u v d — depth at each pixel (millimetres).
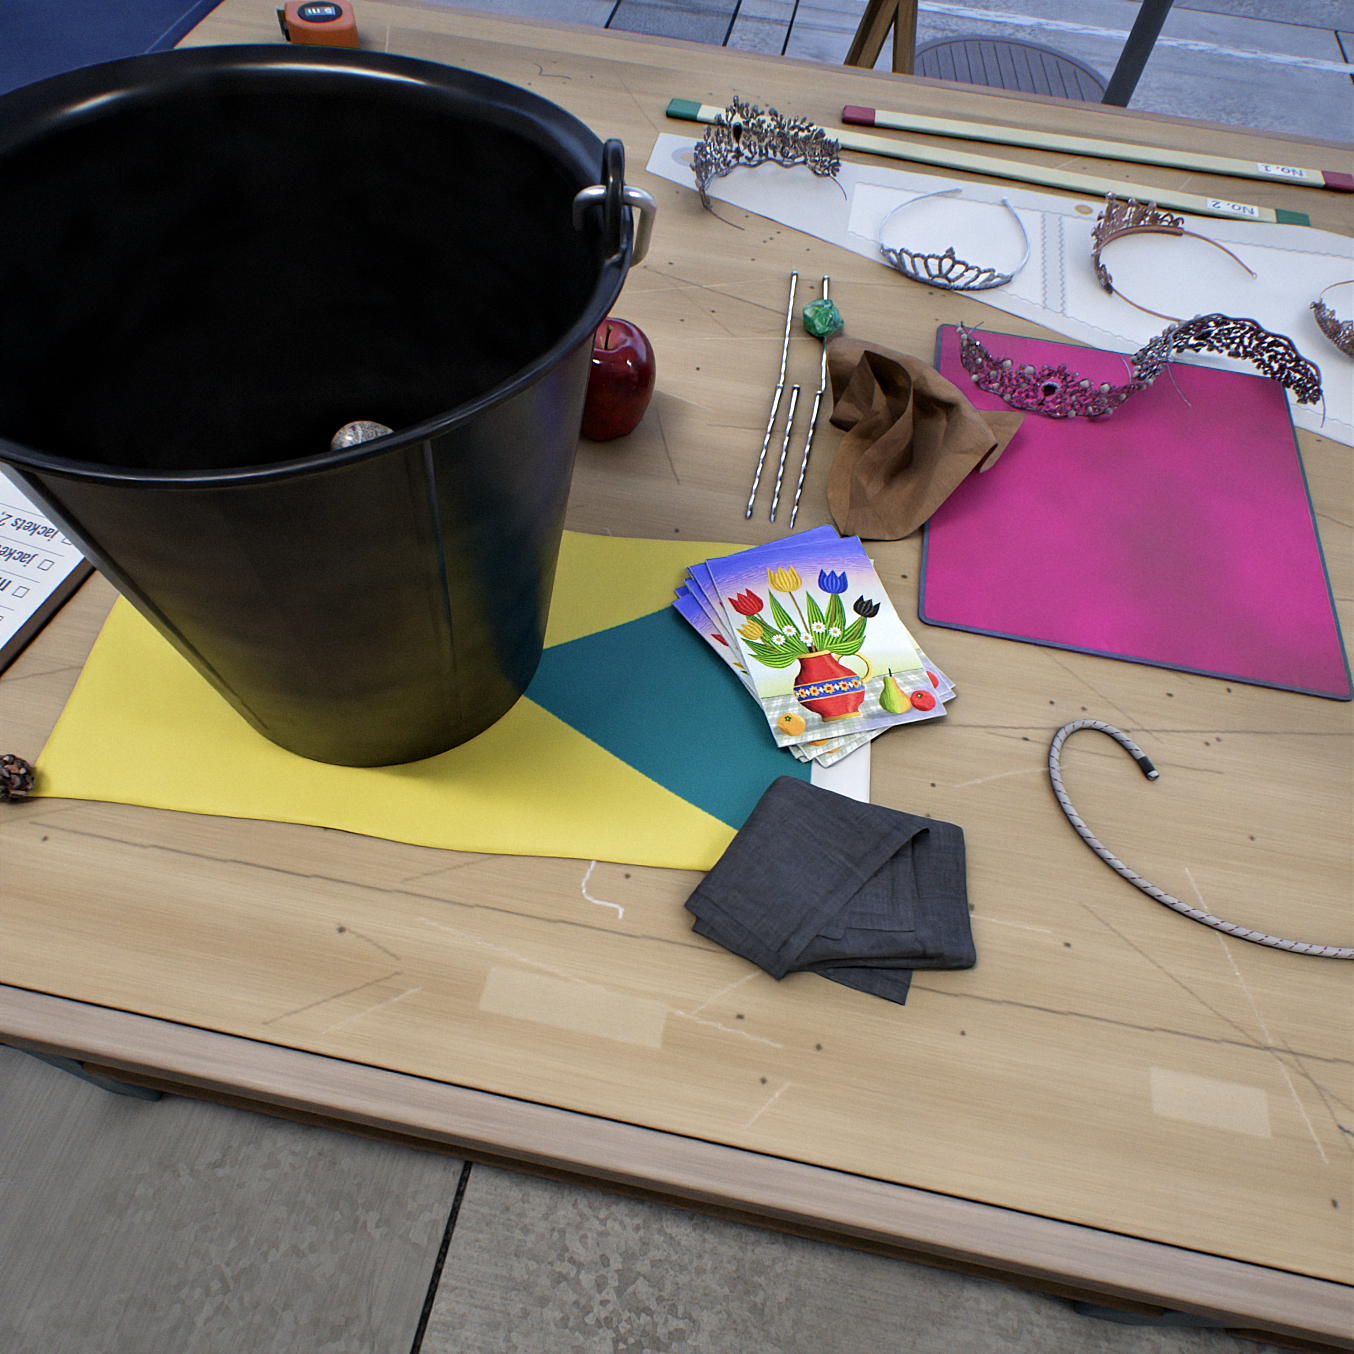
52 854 523
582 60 1008
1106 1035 499
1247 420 754
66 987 486
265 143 471
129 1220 1149
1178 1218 455
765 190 895
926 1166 462
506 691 554
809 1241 1172
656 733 580
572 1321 1117
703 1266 1153
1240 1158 470
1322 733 605
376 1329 1104
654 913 522
